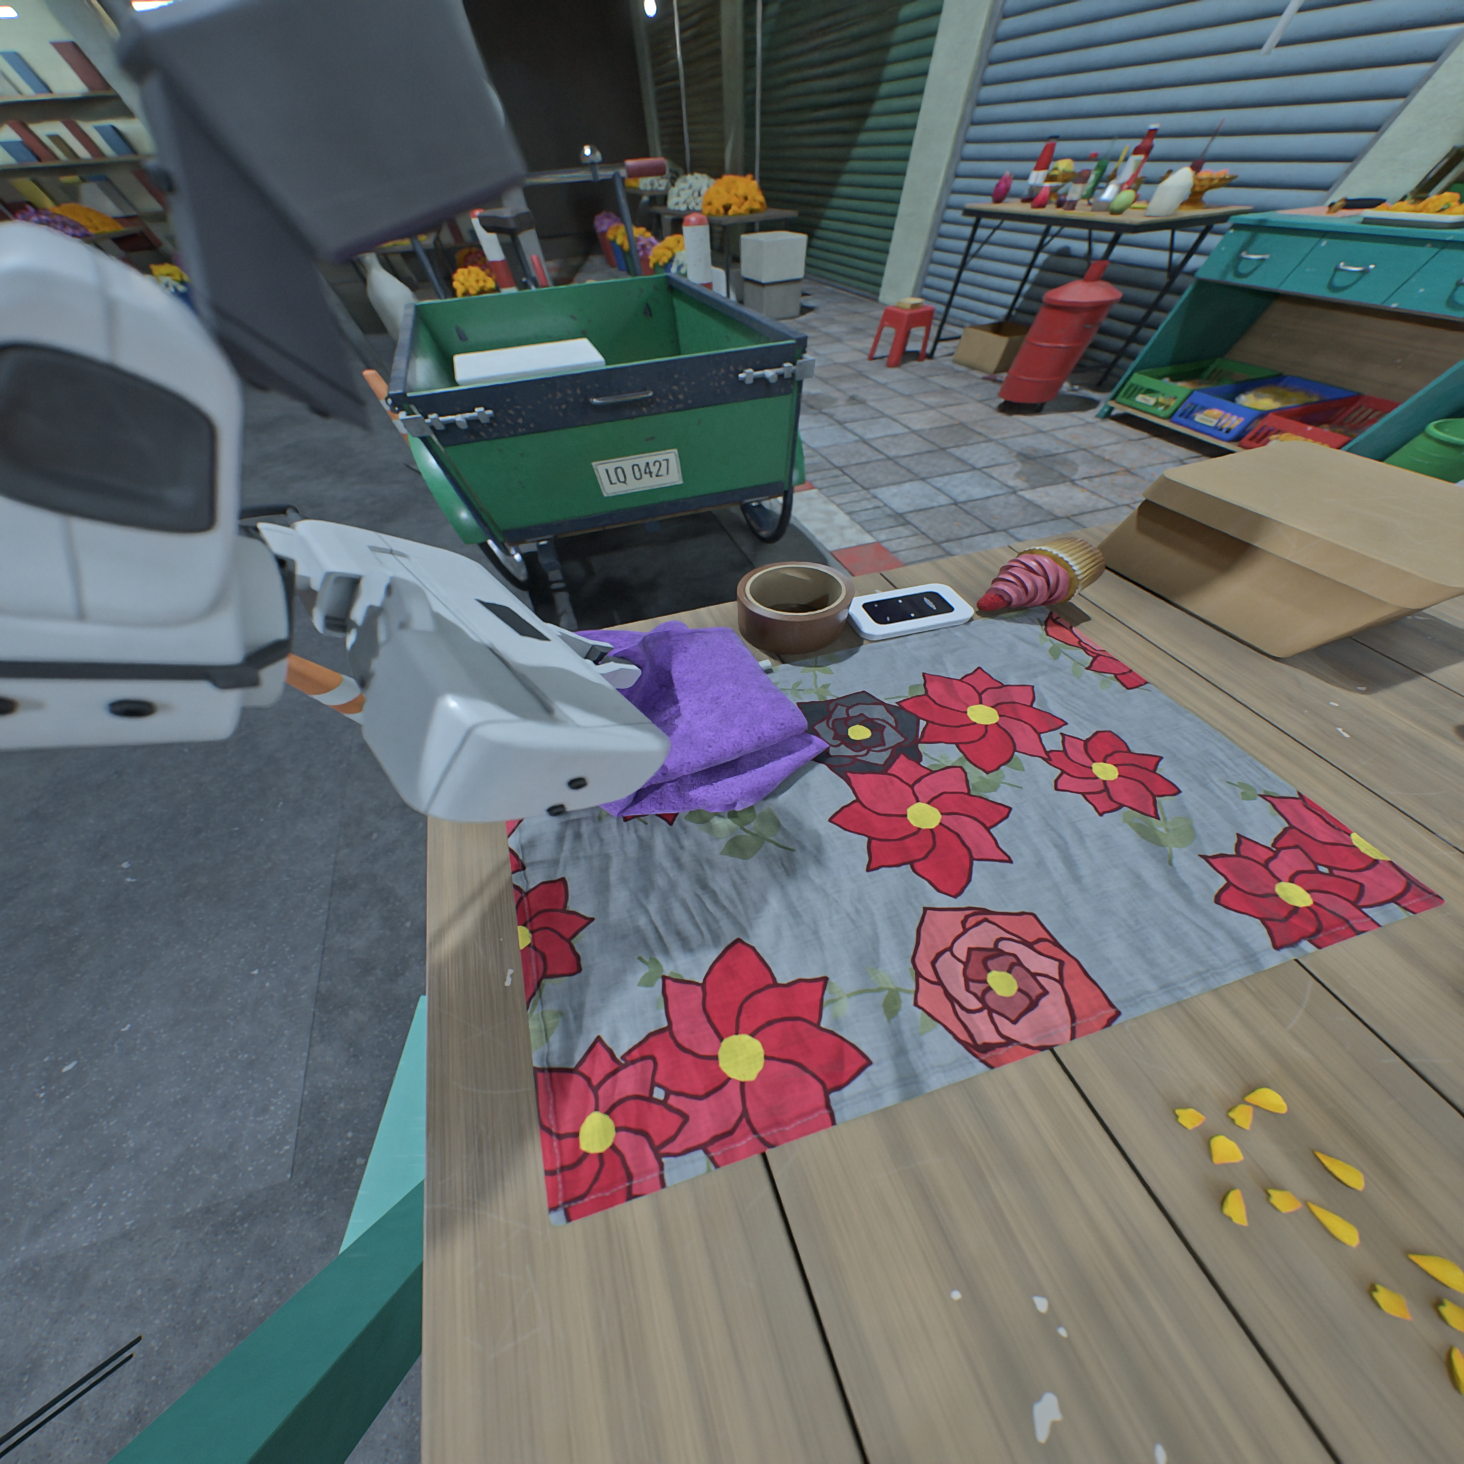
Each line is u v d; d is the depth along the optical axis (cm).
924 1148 17.2
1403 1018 18.8
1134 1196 16.1
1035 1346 14.3
